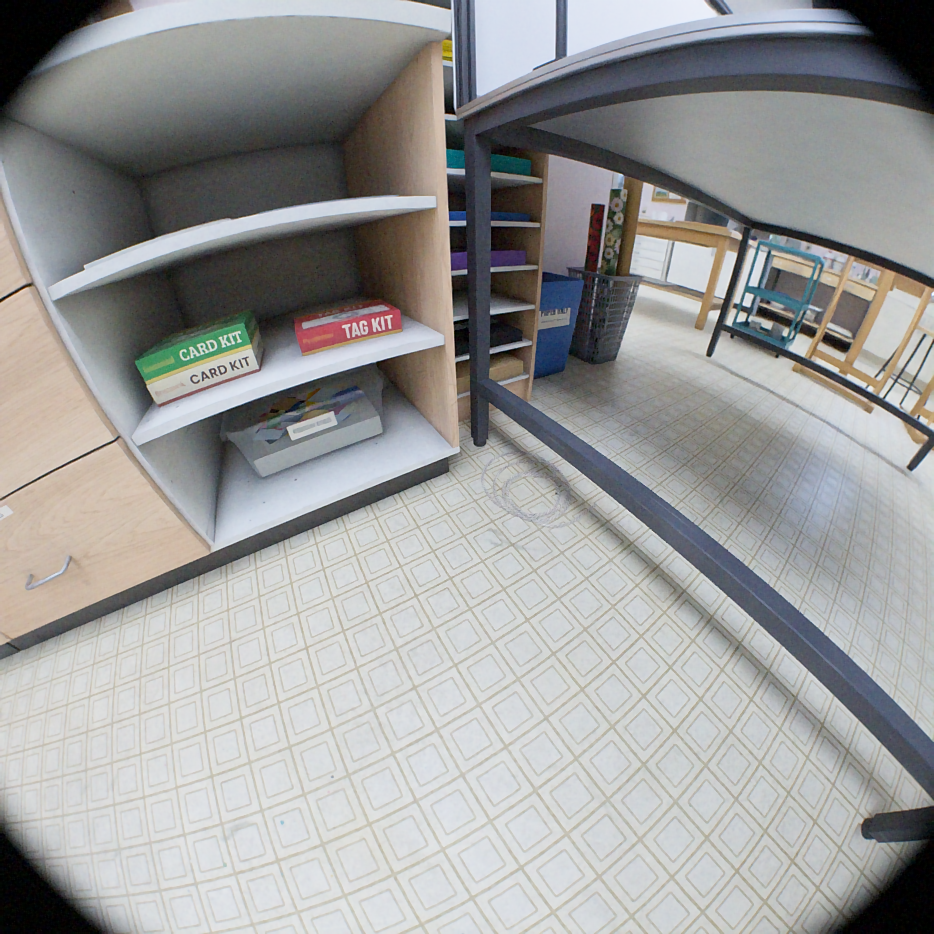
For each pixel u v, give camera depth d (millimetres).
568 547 659
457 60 342
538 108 307
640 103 288
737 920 136
